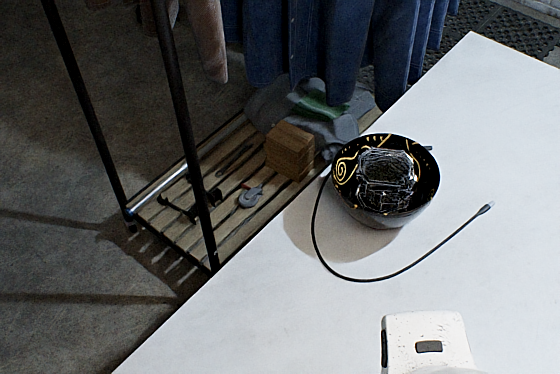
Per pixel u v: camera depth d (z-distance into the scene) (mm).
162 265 2103
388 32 1514
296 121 2161
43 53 2802
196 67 2715
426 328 508
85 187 2320
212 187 2093
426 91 1475
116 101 2598
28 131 2506
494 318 1114
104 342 1938
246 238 1953
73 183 2333
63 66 2744
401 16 1445
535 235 1219
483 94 1464
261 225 1982
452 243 1214
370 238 1226
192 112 2546
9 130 2512
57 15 1480
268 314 1131
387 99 1652
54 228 2209
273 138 2001
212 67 1243
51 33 2889
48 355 1917
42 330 1969
